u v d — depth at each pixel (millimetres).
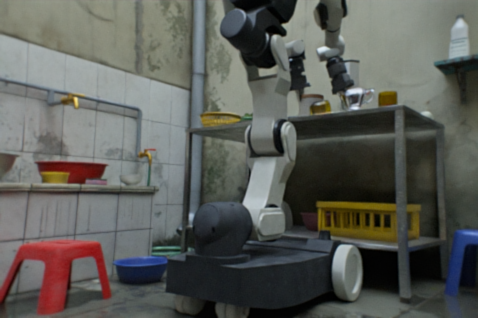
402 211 1655
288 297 1345
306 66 2710
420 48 2291
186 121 3295
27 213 1746
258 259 1413
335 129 2207
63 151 2518
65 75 2554
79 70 2622
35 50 2433
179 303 1372
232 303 1246
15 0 2376
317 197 2575
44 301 1431
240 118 2502
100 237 1985
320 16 1773
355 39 2521
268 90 1654
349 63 2203
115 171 2778
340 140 2516
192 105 3188
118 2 2869
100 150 2701
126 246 2091
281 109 1687
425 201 2202
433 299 1731
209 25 3287
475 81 2121
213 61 3228
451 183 2138
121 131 2827
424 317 1464
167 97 3153
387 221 2306
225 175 3049
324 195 2547
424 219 2198
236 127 2209
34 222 1765
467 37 2076
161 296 1622
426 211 2195
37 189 1762
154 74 3068
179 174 3213
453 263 1831
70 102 2327
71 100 2301
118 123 2812
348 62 2204
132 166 2882
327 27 1830
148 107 3010
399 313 1487
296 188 2671
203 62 3228
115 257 2043
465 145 2118
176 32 3261
